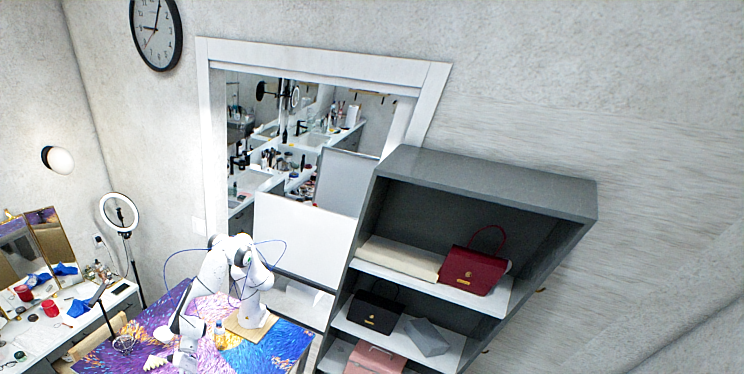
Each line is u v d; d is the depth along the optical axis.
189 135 1.842
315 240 2.432
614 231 1.156
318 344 3.207
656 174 1.025
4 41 1.643
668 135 0.967
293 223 2.444
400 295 1.732
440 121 1.224
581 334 1.410
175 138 1.905
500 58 1.049
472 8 1.017
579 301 1.340
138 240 2.730
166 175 2.119
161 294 3.068
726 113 0.893
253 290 1.849
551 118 1.070
